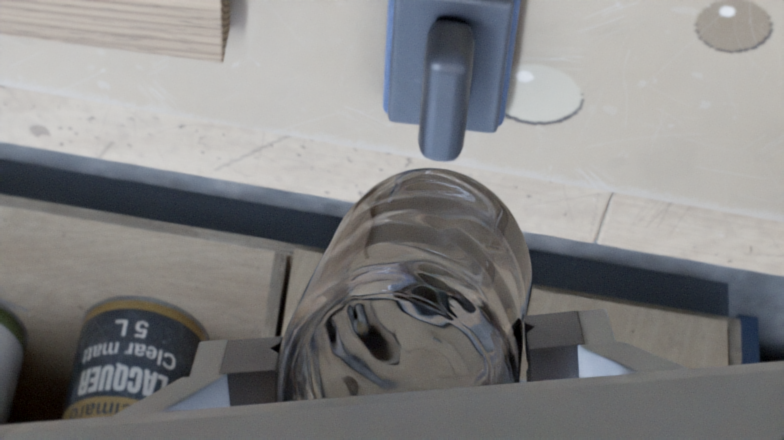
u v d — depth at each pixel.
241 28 0.785
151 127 0.846
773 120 0.806
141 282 2.332
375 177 0.863
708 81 0.789
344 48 0.791
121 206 2.314
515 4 0.745
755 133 0.814
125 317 2.338
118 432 0.233
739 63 0.778
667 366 0.260
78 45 0.803
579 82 0.796
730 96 0.796
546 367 0.275
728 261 0.895
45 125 0.851
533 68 0.791
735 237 0.879
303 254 2.234
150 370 2.300
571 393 0.234
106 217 2.240
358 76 0.805
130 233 2.247
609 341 0.273
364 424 0.230
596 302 2.271
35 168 2.324
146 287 2.340
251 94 0.820
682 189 0.851
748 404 0.227
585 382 0.238
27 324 2.434
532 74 0.794
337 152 0.850
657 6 0.754
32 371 2.531
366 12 0.771
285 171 0.865
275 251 2.256
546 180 0.854
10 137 0.861
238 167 0.865
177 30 0.758
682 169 0.839
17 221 2.245
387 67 0.783
